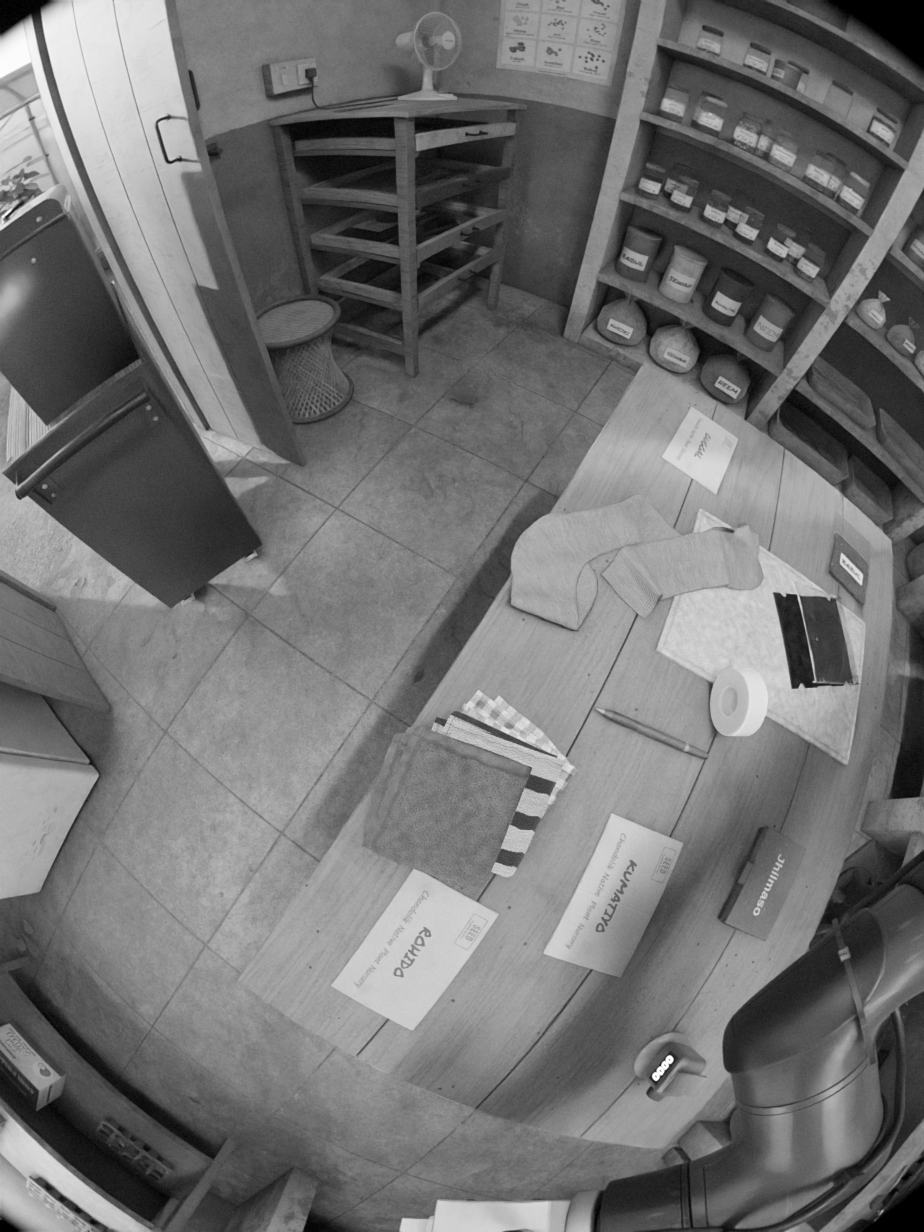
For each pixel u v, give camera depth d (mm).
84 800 980
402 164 767
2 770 651
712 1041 277
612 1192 89
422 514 1360
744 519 490
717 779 382
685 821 369
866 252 587
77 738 1086
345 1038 293
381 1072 799
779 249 833
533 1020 303
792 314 1023
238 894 971
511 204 1433
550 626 434
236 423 1341
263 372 1013
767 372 1404
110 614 1229
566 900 346
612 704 408
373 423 1492
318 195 984
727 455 524
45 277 327
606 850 359
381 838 343
